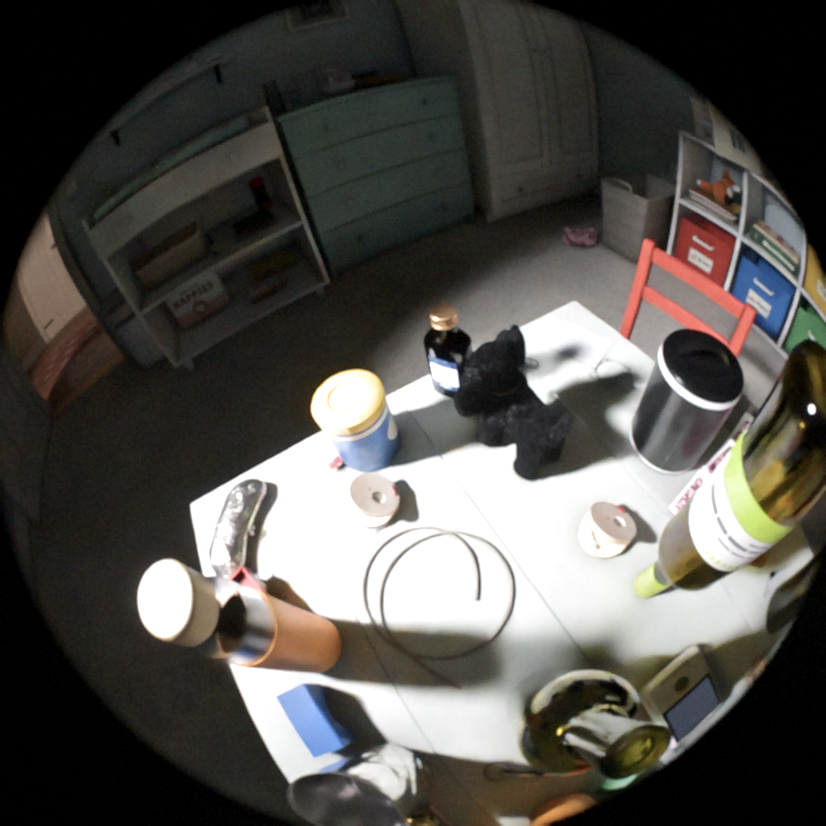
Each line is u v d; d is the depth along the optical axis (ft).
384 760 0.734
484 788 0.760
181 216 4.909
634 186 4.729
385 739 0.939
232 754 1.946
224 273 6.053
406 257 5.845
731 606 0.930
